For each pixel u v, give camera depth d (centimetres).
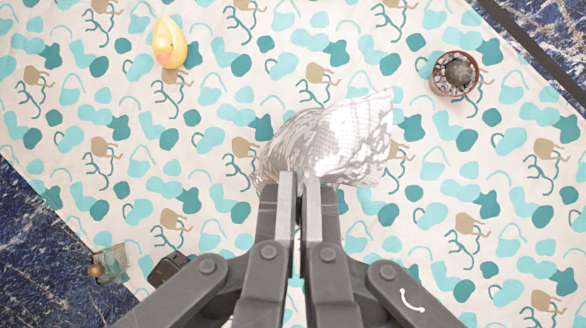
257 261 12.7
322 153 15.7
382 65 63.8
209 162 65.7
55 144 67.3
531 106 62.5
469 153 63.2
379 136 17.0
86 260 67.4
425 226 63.8
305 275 13.7
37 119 67.5
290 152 41.6
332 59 64.3
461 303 63.6
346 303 11.6
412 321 11.4
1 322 68.5
